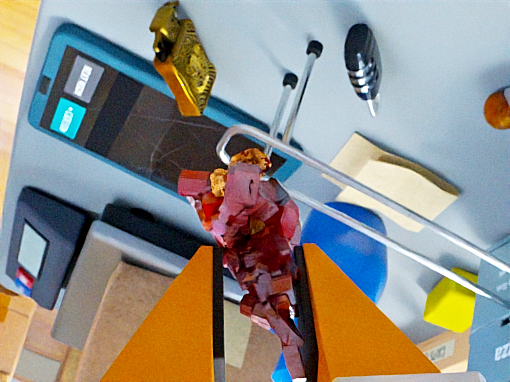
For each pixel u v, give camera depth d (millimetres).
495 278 560
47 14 438
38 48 470
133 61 463
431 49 420
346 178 422
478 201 547
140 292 624
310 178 563
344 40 427
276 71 462
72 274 691
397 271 663
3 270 829
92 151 557
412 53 426
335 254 557
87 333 812
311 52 430
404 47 423
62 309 765
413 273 661
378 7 398
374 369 122
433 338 763
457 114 467
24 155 598
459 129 480
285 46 440
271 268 144
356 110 483
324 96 476
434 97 457
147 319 128
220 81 479
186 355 121
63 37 442
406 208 439
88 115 516
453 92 449
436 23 401
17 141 581
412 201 546
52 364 3722
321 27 420
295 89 475
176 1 416
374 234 468
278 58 450
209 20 428
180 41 419
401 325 758
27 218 646
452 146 497
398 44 422
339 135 510
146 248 624
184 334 126
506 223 564
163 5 408
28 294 778
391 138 502
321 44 432
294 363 135
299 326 147
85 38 446
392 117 482
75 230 653
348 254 559
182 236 657
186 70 430
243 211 140
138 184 612
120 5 425
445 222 580
